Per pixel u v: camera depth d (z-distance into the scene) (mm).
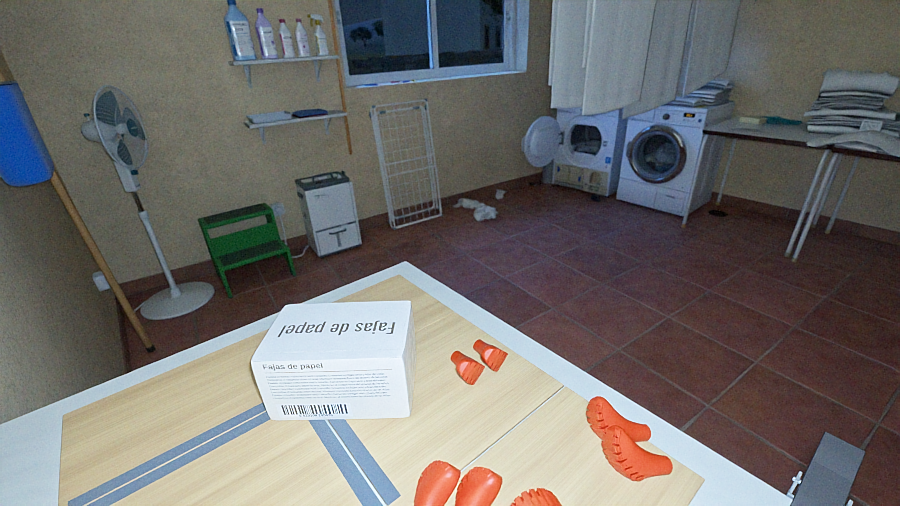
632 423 501
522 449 506
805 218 3064
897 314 2056
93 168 2237
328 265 2799
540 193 3918
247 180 2706
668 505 437
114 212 2363
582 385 613
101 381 1367
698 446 512
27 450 545
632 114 2630
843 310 2107
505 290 2422
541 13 3531
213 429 551
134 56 2164
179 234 2596
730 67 3131
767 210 3240
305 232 3063
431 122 3321
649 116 3164
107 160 2259
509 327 745
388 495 460
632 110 2614
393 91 3046
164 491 474
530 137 3579
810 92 2817
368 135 3063
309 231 2869
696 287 2362
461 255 2843
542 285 2454
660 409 1603
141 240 2490
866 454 1386
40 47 1955
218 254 2525
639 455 453
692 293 2309
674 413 1583
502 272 2612
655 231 3058
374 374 519
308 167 2900
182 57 2280
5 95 998
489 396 585
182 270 2674
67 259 1588
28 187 1437
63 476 495
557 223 3266
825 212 2965
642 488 455
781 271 2477
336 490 469
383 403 543
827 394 1626
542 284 2464
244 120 2568
